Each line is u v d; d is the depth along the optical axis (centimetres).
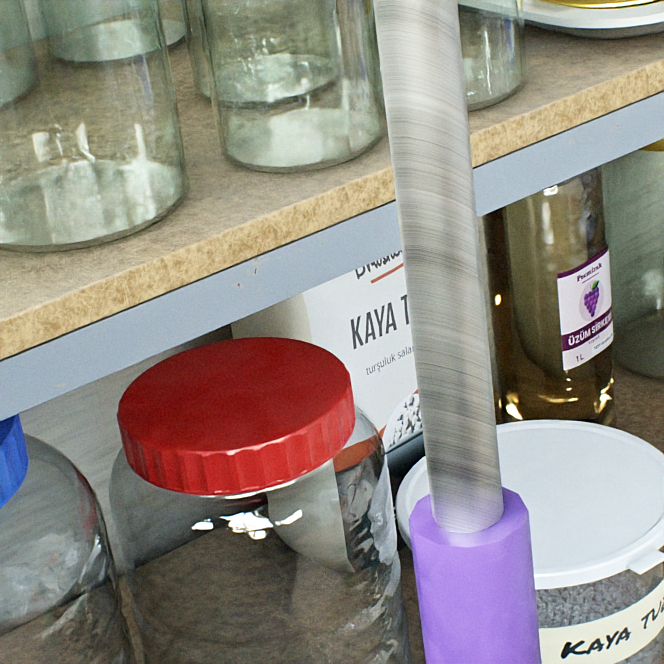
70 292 62.8
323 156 72.4
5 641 106.0
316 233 69.1
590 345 114.1
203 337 111.9
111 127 79.6
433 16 36.6
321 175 70.4
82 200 71.3
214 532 114.3
